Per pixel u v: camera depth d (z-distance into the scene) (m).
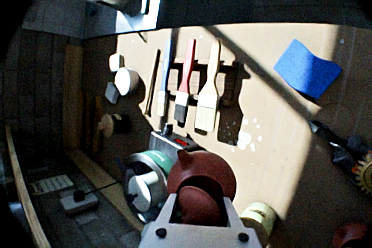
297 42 0.300
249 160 0.401
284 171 0.357
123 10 0.638
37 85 0.784
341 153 0.277
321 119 0.310
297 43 0.300
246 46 0.384
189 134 0.500
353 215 0.281
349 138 0.271
